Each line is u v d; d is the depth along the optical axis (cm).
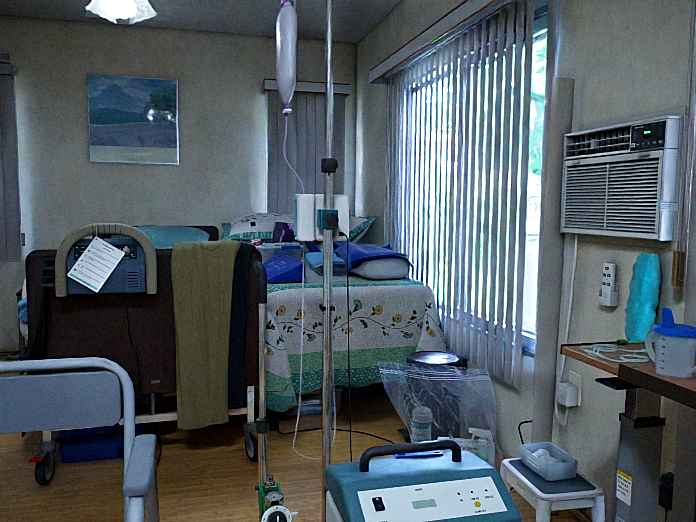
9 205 437.8
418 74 368.1
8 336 454.4
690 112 163.2
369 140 469.4
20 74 440.1
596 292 209.8
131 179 465.9
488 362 274.0
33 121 445.1
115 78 455.0
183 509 223.3
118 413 125.3
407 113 369.3
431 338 313.2
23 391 120.3
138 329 248.8
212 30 468.1
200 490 238.2
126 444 124.3
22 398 120.4
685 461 165.1
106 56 453.4
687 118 169.8
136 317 248.1
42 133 447.4
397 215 389.6
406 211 405.1
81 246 231.7
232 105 479.7
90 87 451.3
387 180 428.3
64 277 225.7
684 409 165.5
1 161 434.4
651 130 175.8
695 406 105.7
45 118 446.9
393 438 293.2
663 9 178.5
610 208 197.4
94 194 460.2
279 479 248.4
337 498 128.5
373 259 339.3
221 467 259.1
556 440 234.1
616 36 198.2
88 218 460.8
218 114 477.6
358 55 495.9
